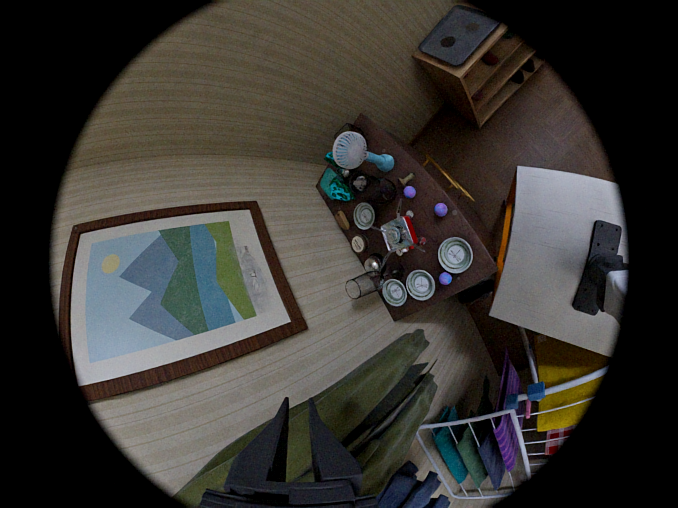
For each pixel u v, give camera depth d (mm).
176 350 268
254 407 299
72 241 173
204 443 202
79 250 189
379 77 595
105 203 278
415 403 340
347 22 329
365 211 634
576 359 234
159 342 253
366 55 478
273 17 249
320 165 991
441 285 482
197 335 309
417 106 824
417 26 364
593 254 158
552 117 421
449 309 900
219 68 331
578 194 170
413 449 384
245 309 399
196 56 254
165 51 181
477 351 857
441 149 1008
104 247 242
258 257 489
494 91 510
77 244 186
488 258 370
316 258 612
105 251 241
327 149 909
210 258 410
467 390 644
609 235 123
